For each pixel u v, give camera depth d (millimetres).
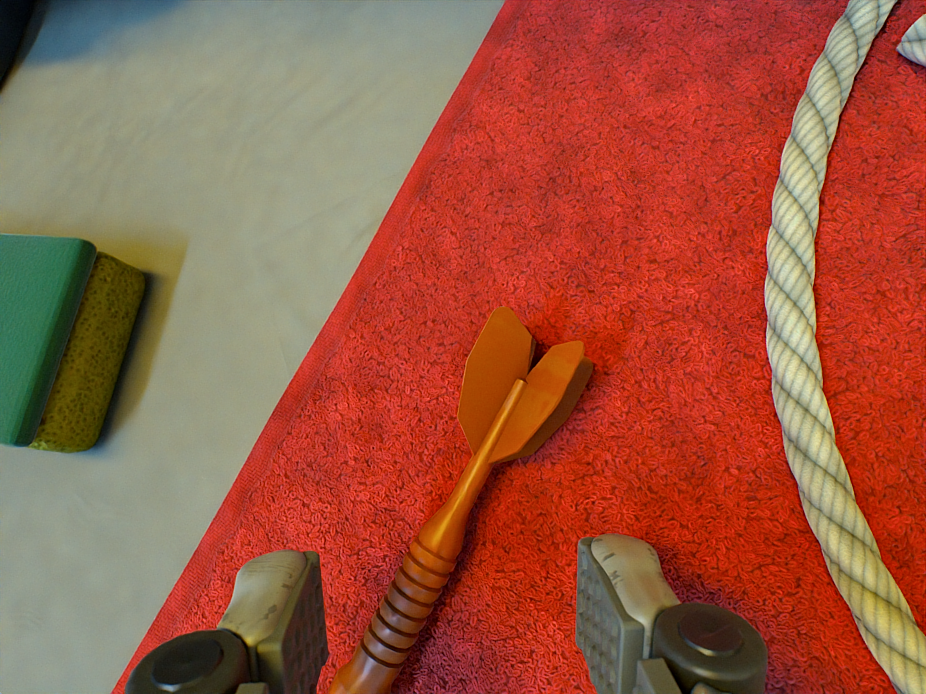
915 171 140
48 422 163
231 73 210
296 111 198
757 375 136
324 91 197
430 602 130
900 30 150
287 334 175
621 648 88
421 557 129
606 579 97
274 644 84
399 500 148
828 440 120
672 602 92
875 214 139
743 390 136
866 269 136
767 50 157
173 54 220
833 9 156
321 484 155
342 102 194
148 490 172
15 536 179
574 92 169
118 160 212
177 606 156
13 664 167
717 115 156
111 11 236
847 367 132
